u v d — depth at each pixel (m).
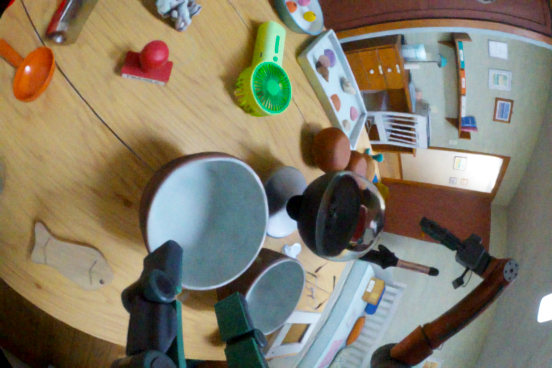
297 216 0.284
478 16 0.493
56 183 0.112
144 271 0.078
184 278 0.160
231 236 0.234
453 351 1.296
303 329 0.493
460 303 0.266
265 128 0.312
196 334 0.250
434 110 1.775
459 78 1.165
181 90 0.206
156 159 0.199
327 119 0.439
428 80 1.559
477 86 1.209
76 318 0.114
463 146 1.839
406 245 2.628
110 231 0.163
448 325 0.250
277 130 0.331
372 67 1.400
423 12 0.738
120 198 0.171
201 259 0.211
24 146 0.075
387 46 1.186
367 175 0.519
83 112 0.126
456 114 1.619
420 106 1.730
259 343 0.107
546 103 0.597
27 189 0.082
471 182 3.438
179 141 0.216
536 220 0.887
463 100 1.300
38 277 0.083
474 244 0.325
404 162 4.385
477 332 1.236
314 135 0.409
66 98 0.107
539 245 0.728
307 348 1.626
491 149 1.553
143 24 0.147
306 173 0.404
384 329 2.017
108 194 0.160
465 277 1.816
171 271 0.084
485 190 3.263
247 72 0.242
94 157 0.144
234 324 0.117
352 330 1.975
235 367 0.091
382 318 2.135
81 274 0.125
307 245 0.257
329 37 0.396
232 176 0.218
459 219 2.193
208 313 0.267
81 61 0.108
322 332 1.684
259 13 0.261
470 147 1.772
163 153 0.204
